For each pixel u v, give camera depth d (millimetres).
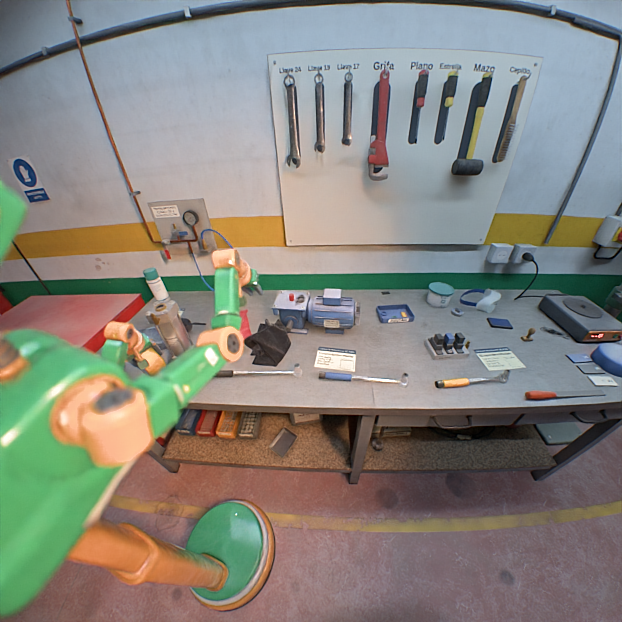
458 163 815
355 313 902
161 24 667
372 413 717
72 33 664
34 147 889
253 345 918
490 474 1260
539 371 768
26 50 677
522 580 884
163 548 552
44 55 681
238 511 1048
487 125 782
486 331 948
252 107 811
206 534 976
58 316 1144
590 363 778
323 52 696
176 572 571
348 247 1120
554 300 981
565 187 892
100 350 945
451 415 773
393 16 642
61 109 809
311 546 1062
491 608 827
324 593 923
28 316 1158
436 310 1080
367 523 1126
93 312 1160
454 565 965
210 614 868
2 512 199
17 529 212
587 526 996
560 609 770
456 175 889
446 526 1088
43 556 228
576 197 910
